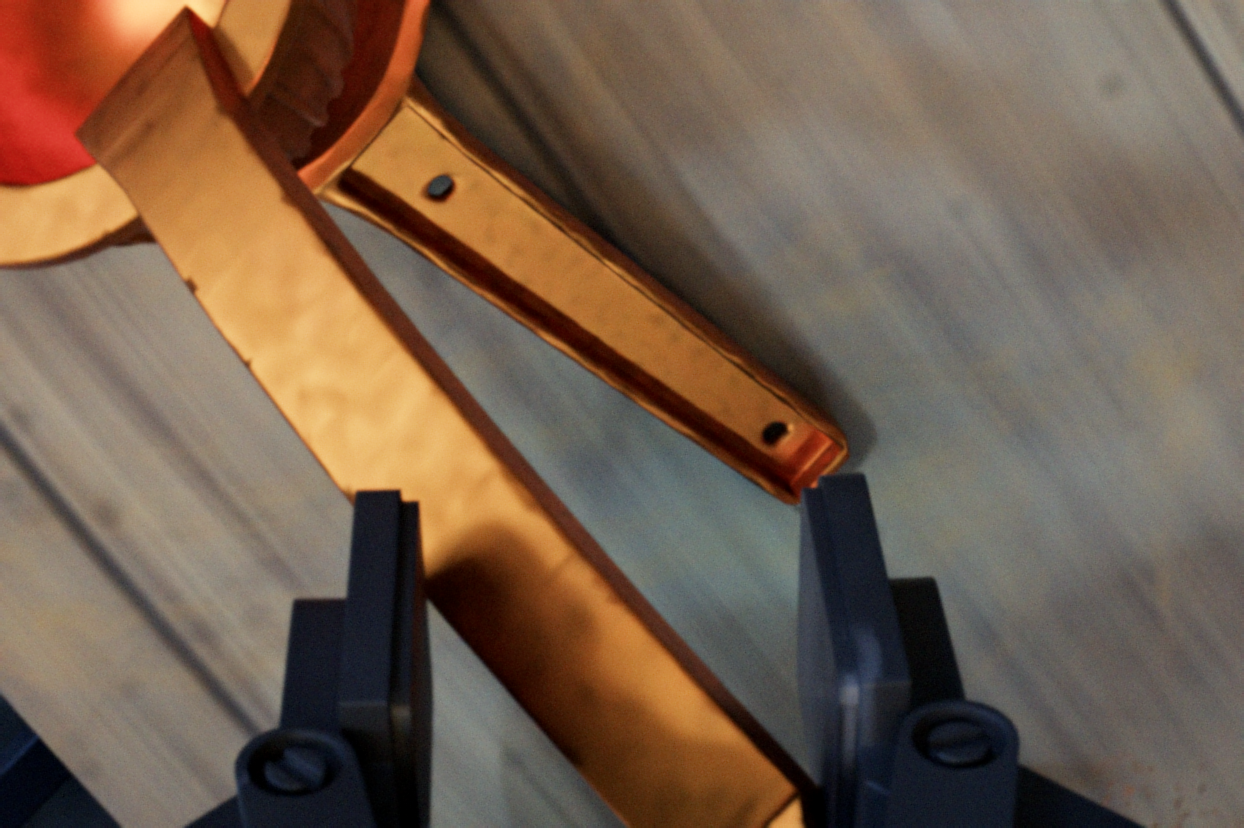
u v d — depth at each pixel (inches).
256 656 19.55
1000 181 20.12
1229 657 21.62
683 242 19.62
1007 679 21.15
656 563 20.16
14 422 18.69
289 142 14.13
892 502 20.53
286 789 9.01
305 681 9.89
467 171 17.74
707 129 19.46
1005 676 21.14
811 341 20.05
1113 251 20.49
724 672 20.52
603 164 19.33
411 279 19.18
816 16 19.47
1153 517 21.13
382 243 19.06
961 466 20.60
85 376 18.74
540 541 10.84
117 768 19.49
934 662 10.18
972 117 19.95
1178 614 21.40
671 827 10.27
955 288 20.24
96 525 19.01
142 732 19.47
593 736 10.48
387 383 11.41
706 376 19.37
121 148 12.91
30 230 13.39
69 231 13.26
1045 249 20.34
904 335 20.22
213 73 12.90
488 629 10.79
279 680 19.64
